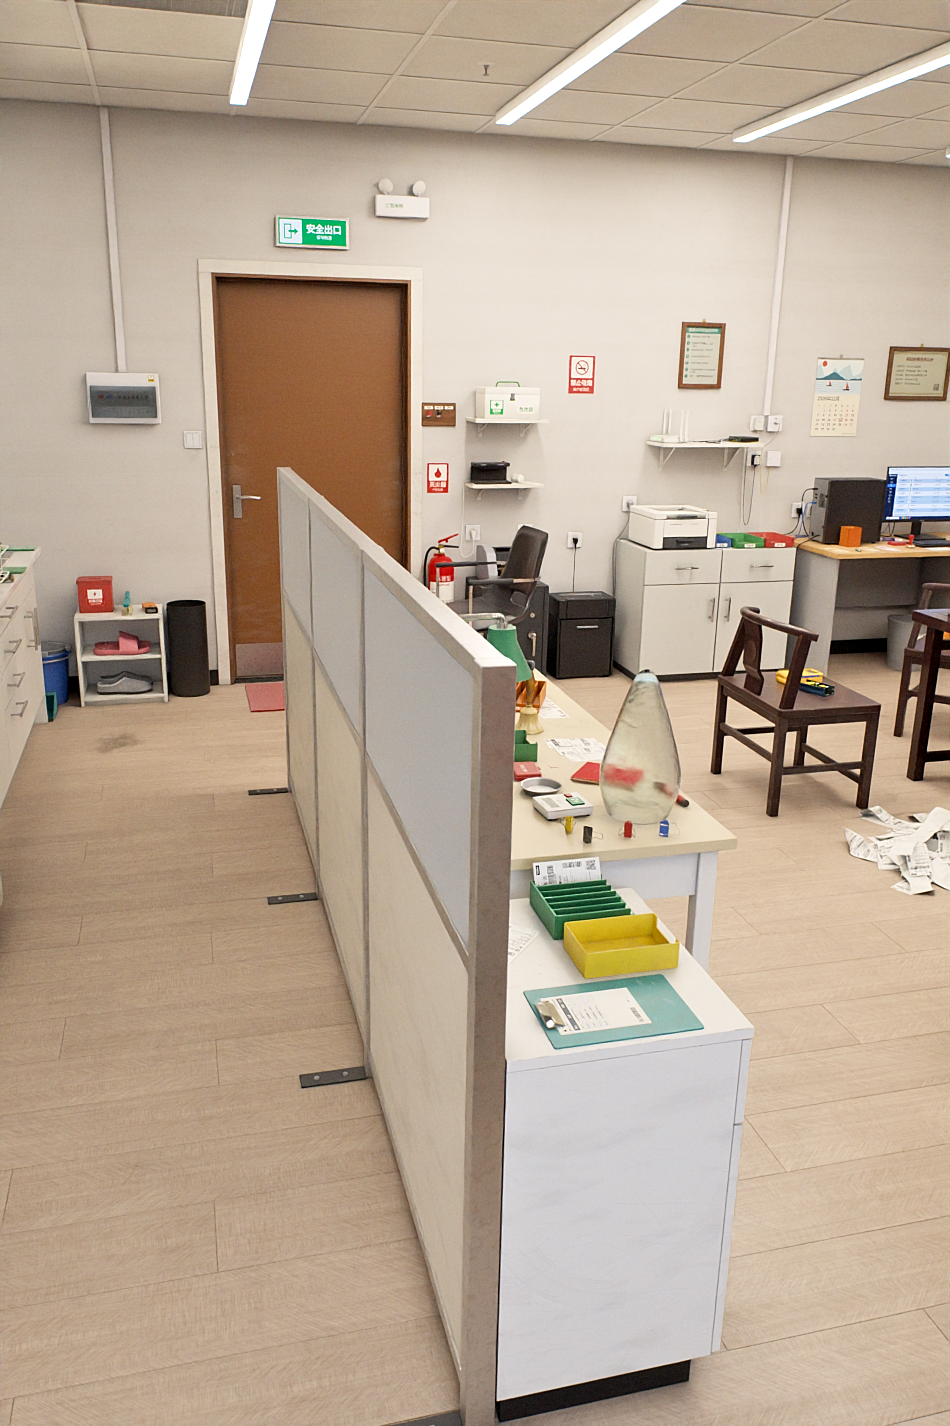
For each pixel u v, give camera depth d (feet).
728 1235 6.046
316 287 18.713
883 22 12.264
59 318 17.609
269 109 16.972
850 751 16.994
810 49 13.330
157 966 10.576
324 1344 6.522
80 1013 9.790
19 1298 6.803
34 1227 7.362
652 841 7.403
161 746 16.654
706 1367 6.417
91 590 18.309
